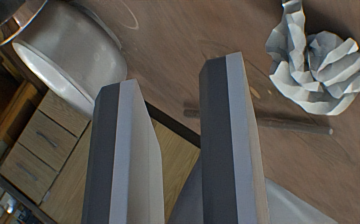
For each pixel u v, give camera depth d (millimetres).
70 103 720
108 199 125
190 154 4077
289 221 1920
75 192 4255
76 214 4194
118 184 127
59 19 636
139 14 570
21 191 4748
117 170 129
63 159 4378
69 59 625
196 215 1980
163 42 585
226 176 121
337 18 366
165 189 4048
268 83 499
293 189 672
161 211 150
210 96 136
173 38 561
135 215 128
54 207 4267
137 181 133
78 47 629
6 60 4679
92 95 636
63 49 626
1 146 4648
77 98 720
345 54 363
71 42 629
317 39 377
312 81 383
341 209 620
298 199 1929
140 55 660
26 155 4490
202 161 128
